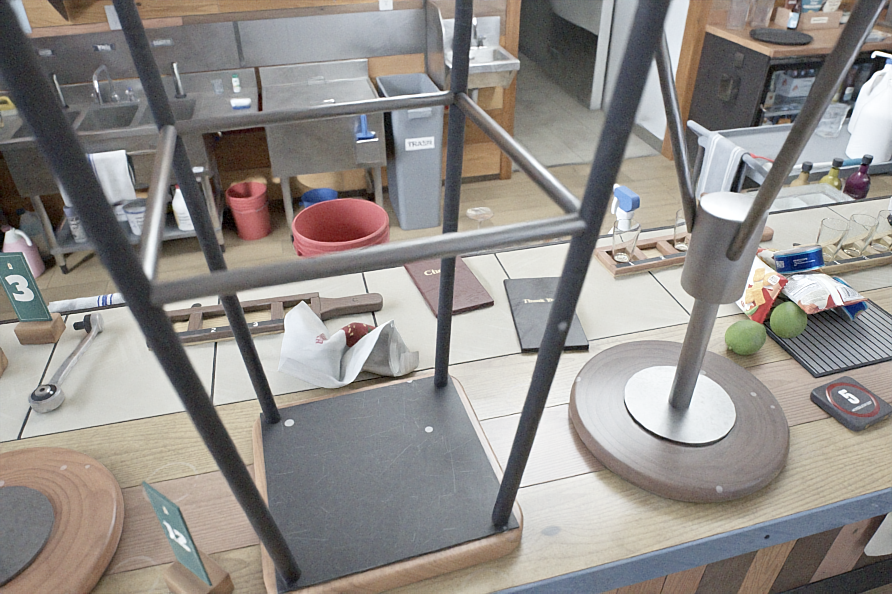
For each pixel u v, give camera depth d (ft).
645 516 2.821
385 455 2.972
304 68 11.418
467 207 12.774
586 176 13.940
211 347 3.838
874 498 2.898
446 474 2.877
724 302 2.696
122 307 4.192
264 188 11.734
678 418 3.132
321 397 3.315
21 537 2.605
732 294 2.676
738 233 2.441
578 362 3.687
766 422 3.126
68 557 2.552
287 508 2.733
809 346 3.760
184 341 3.825
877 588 6.032
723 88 12.413
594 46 16.602
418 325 3.994
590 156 14.860
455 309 4.065
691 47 13.169
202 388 1.701
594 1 16.226
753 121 12.118
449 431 3.092
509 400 3.438
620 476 2.965
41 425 3.313
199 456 3.135
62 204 11.799
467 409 3.232
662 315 4.050
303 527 2.654
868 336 3.829
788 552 5.069
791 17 12.265
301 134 10.408
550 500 2.901
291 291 4.322
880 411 3.256
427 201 11.730
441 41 10.704
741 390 3.316
